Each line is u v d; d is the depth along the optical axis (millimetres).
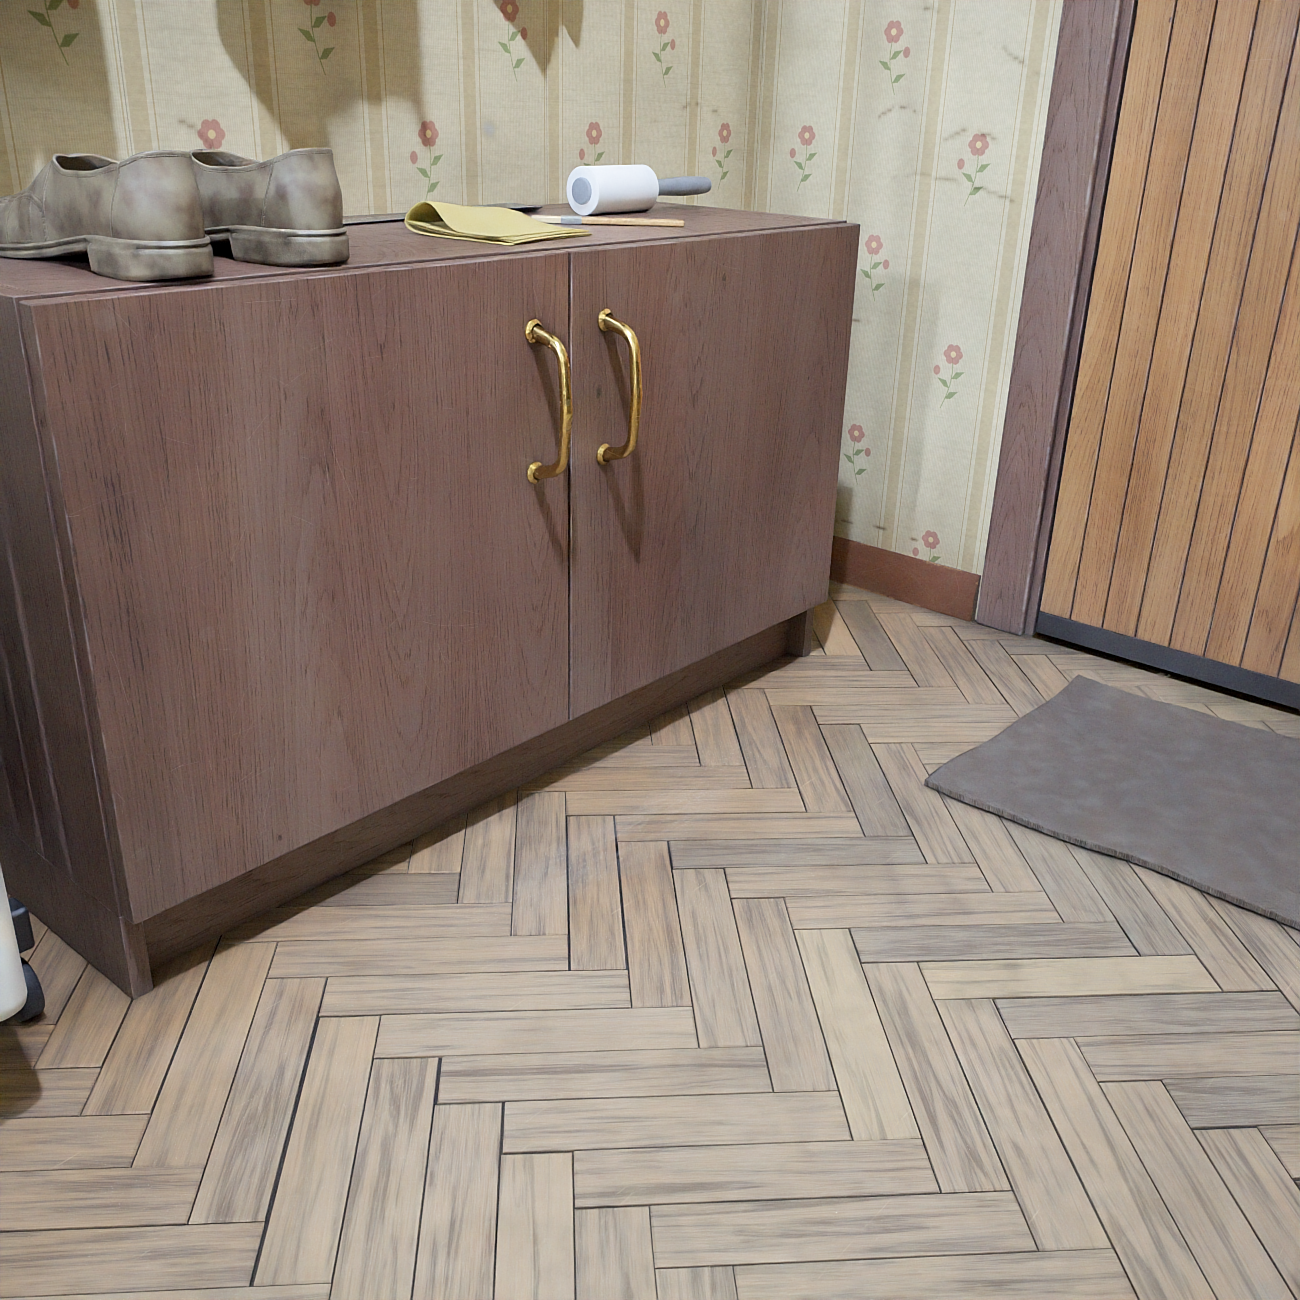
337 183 961
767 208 1853
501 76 1449
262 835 1048
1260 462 1513
